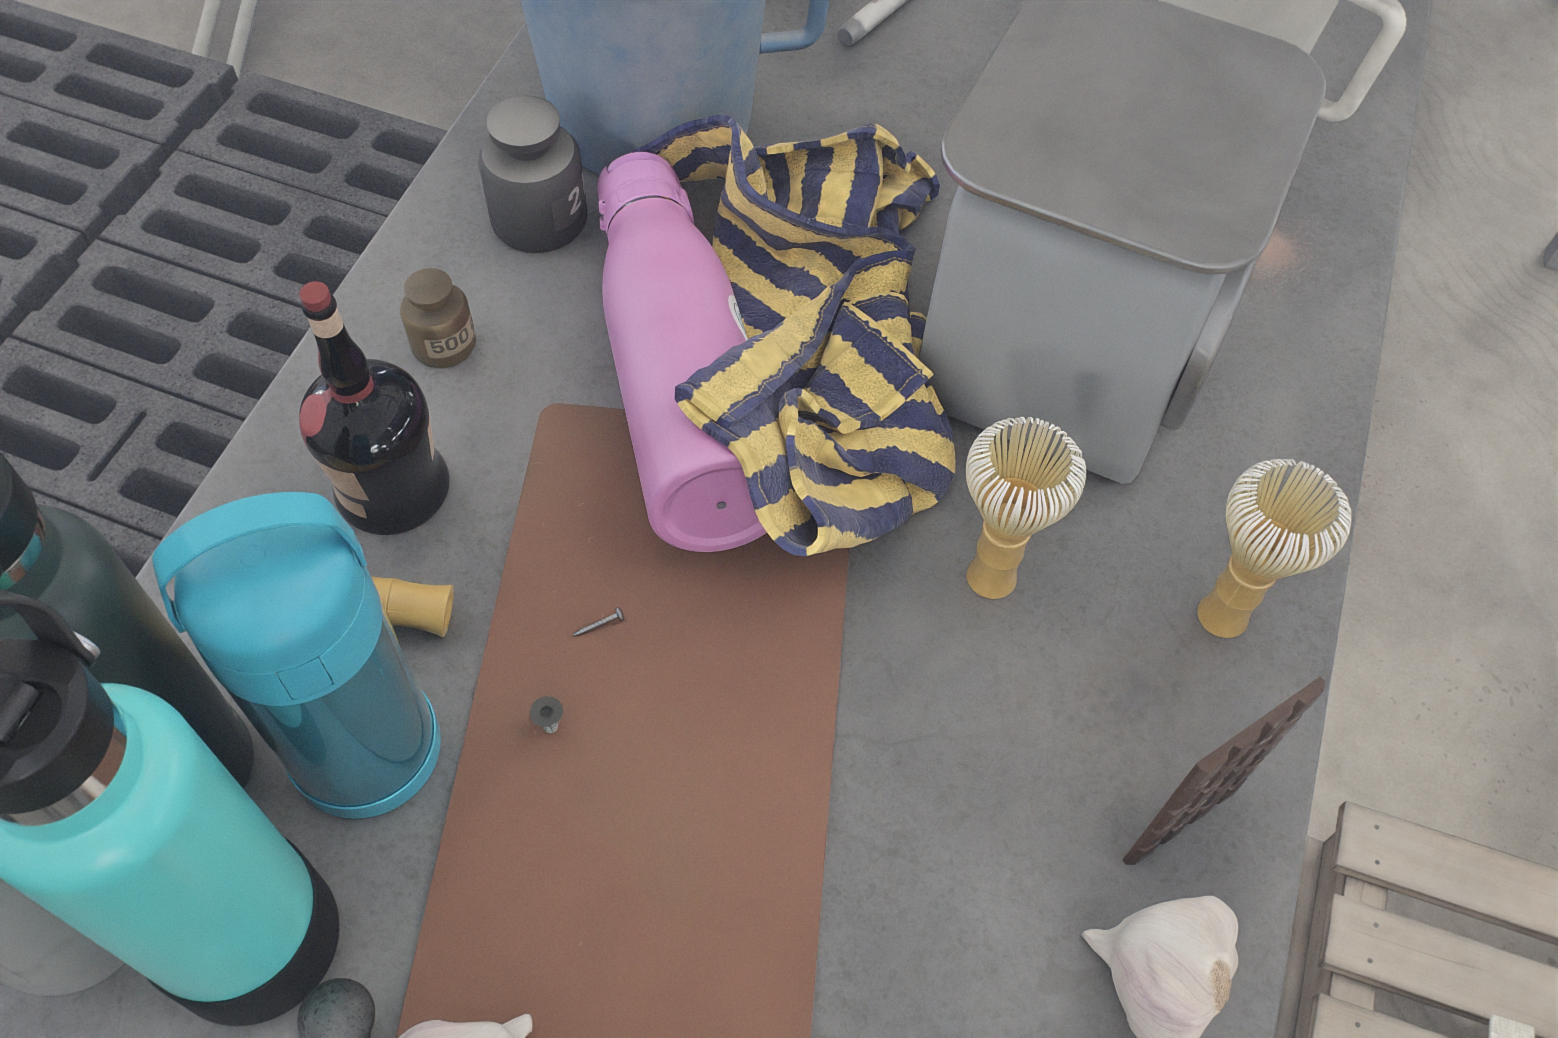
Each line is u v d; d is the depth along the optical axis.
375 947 0.610
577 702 0.671
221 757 0.616
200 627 0.497
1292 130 0.638
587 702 0.672
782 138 0.888
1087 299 0.658
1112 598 0.714
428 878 0.627
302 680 0.518
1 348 1.445
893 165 0.831
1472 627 1.681
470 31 2.217
